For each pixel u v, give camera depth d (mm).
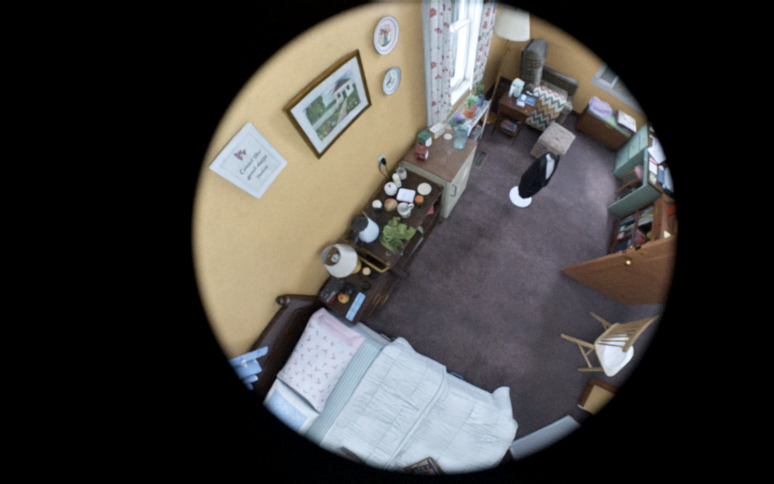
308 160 895
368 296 1531
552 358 1912
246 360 794
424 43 1082
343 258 1256
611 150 2674
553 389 1808
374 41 767
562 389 1802
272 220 865
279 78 552
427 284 2163
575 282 2148
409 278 2181
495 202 2433
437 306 2097
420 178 1641
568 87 2440
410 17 857
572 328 1998
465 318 2060
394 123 1368
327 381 1251
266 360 1173
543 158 1693
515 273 2190
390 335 2009
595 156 2678
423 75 1310
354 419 1231
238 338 912
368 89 941
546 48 2048
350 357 1362
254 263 862
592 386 1727
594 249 2259
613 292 1887
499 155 2636
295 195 931
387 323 2045
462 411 1280
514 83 2110
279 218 901
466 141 1680
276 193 817
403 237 1475
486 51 1706
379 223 1532
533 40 2085
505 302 2102
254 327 1018
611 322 1995
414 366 1399
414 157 1631
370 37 759
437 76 1294
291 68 567
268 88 540
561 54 2226
